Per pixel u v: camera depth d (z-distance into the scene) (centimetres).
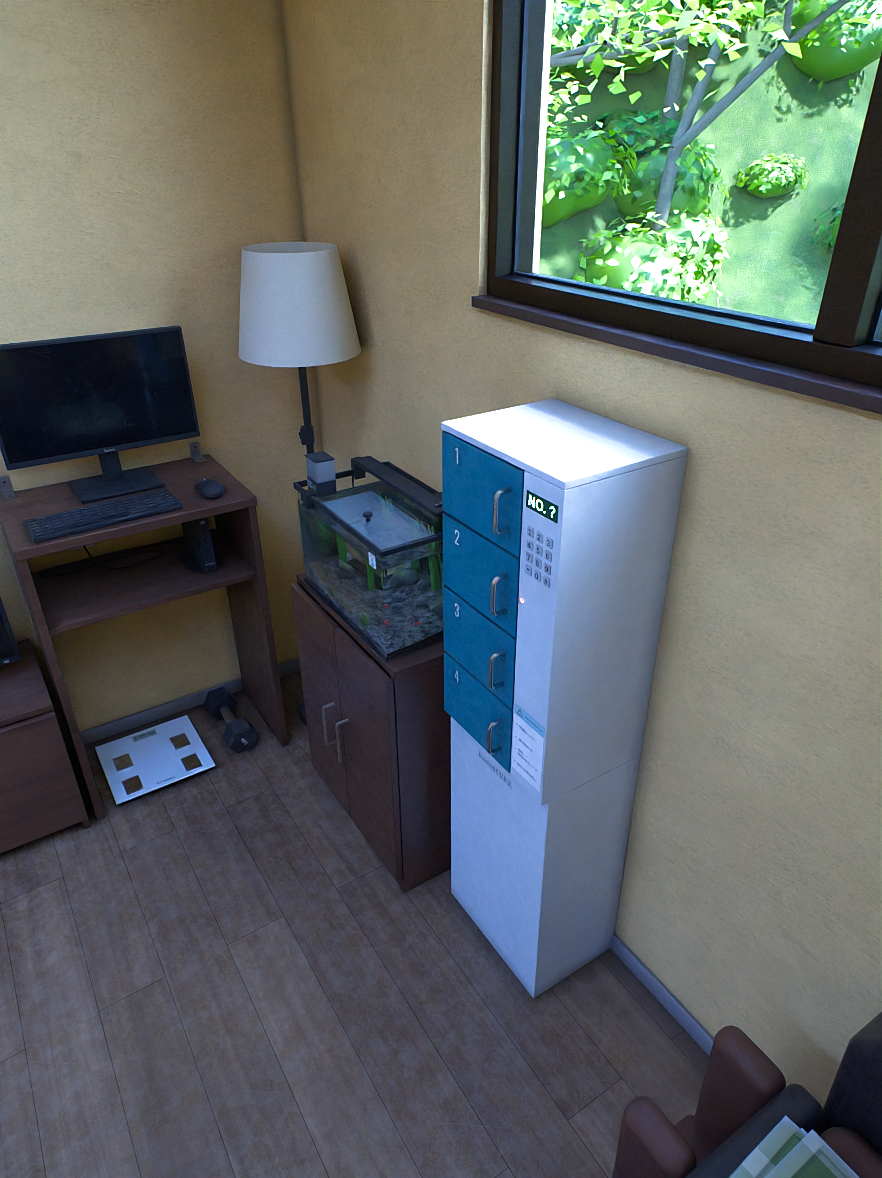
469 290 171.1
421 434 206.0
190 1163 157.1
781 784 135.2
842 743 122.5
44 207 196.6
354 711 197.9
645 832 171.6
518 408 151.4
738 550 128.9
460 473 143.9
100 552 239.2
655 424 136.4
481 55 148.4
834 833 128.8
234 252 224.3
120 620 251.8
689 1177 116.9
